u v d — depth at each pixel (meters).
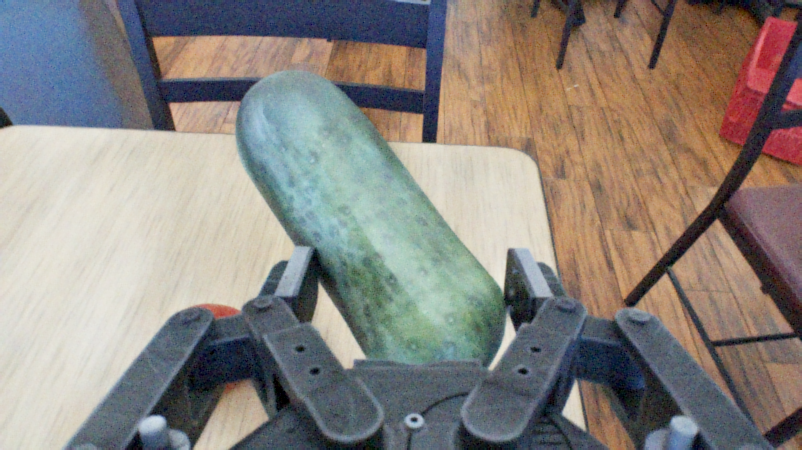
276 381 0.123
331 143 0.185
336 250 0.178
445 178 0.527
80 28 0.920
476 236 0.476
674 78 2.038
